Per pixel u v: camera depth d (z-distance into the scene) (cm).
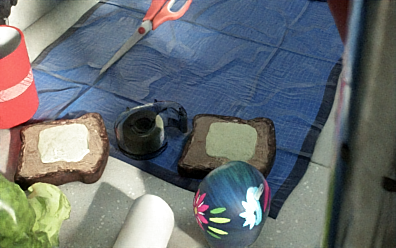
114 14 108.2
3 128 84.0
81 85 91.8
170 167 77.5
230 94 89.6
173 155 79.3
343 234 10.6
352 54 9.3
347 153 9.9
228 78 92.7
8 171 77.8
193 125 80.8
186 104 87.9
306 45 99.6
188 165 75.6
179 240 68.6
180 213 71.8
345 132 9.9
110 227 70.2
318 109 85.9
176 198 73.6
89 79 93.0
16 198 53.8
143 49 99.4
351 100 9.5
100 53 98.7
